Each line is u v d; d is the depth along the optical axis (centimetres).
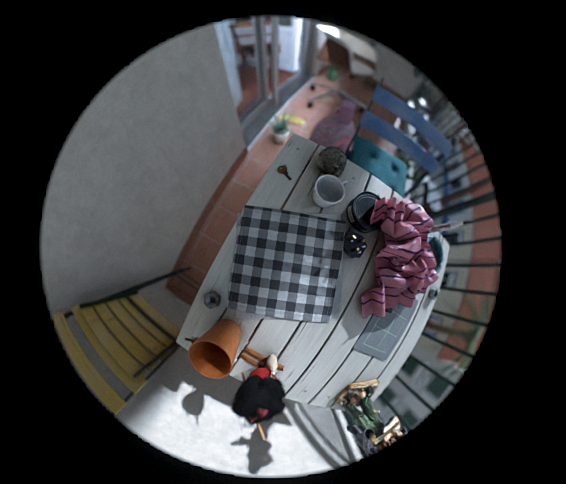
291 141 30.5
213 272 28.5
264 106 108.1
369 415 16.2
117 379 20.8
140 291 68.4
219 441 20.8
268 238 28.6
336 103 111.2
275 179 29.8
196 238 102.3
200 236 102.4
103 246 37.7
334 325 27.3
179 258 94.2
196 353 19.7
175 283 100.0
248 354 27.1
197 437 19.1
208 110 50.8
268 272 28.1
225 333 21.7
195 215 90.2
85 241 29.0
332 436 30.9
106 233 37.5
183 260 100.3
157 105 29.8
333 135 68.5
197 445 16.0
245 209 29.2
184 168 61.1
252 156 106.6
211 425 26.0
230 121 68.2
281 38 68.4
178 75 26.5
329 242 27.9
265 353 27.1
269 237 28.6
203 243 101.9
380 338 26.5
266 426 33.2
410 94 93.5
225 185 103.4
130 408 15.1
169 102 32.8
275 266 28.2
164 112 34.3
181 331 27.6
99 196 29.3
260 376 19.3
